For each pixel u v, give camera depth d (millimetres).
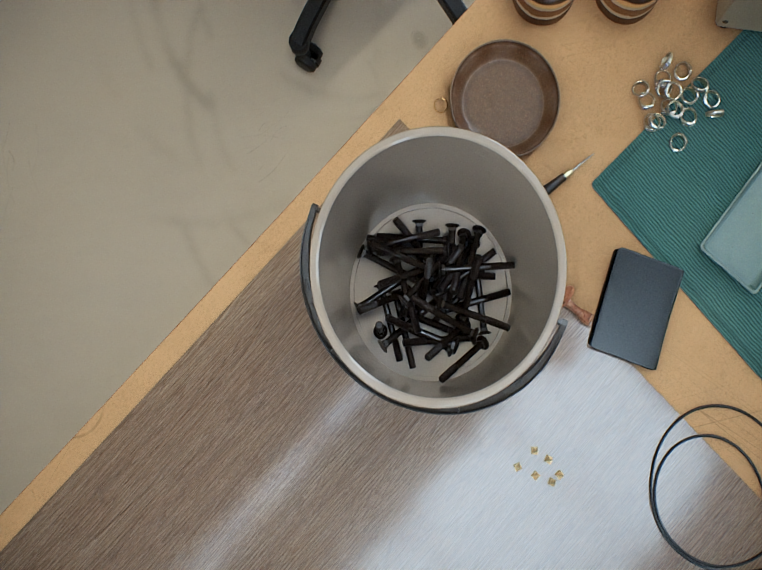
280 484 1244
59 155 2074
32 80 2092
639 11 1272
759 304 1267
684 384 1258
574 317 1267
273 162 2071
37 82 2092
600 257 1278
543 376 1258
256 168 2069
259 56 2097
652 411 1253
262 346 1264
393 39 2101
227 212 2059
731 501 1240
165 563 1233
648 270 1258
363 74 2092
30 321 2034
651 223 1280
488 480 1243
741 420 1253
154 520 1239
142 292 2040
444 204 1274
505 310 1263
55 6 2111
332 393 1257
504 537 1235
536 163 1292
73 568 1233
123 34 2103
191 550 1235
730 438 1251
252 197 2062
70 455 1251
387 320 1217
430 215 1278
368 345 1253
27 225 2057
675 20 1314
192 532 1238
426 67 1308
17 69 2095
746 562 1228
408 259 1219
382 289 1246
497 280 1268
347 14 2107
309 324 1267
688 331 1266
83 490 1244
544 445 1248
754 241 1271
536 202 1055
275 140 2076
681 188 1285
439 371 1255
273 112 2083
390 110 1301
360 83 2090
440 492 1242
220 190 2064
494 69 1303
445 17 2106
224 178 2067
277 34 2103
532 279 1146
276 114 2083
